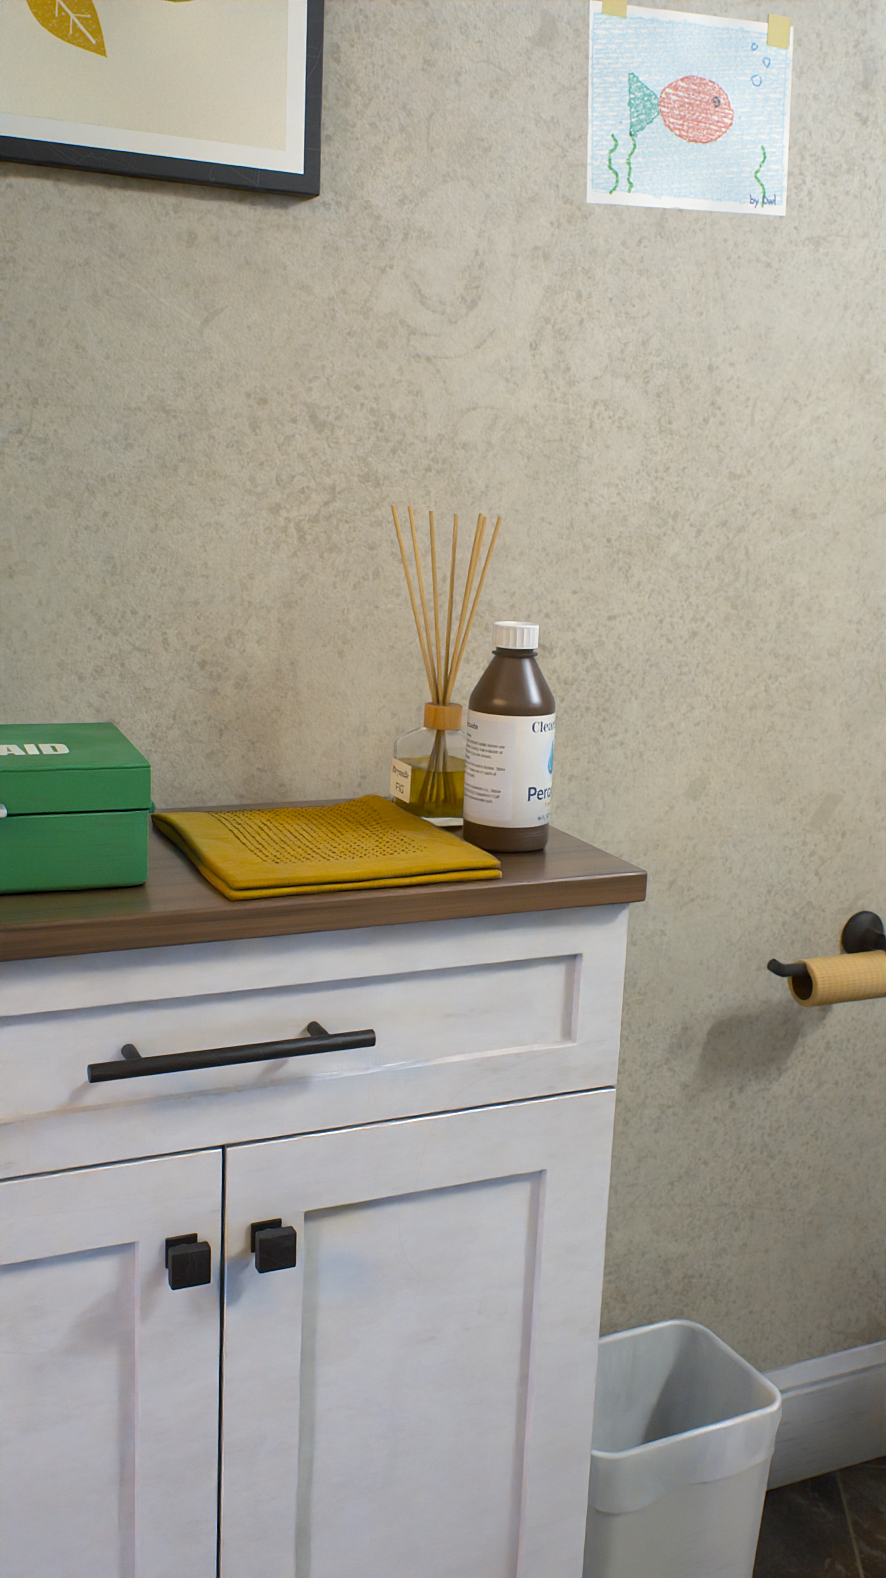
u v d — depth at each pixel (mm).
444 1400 1161
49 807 977
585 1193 1168
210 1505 1082
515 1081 1120
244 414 1225
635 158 1323
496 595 1353
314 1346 1102
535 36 1264
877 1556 1609
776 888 1557
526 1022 1123
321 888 1017
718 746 1490
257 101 1160
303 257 1219
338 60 1199
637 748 1450
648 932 1499
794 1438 1708
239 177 1167
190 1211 1029
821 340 1444
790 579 1485
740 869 1532
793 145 1388
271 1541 1111
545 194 1296
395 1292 1122
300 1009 1042
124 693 1229
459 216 1267
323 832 1147
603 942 1128
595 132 1302
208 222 1182
